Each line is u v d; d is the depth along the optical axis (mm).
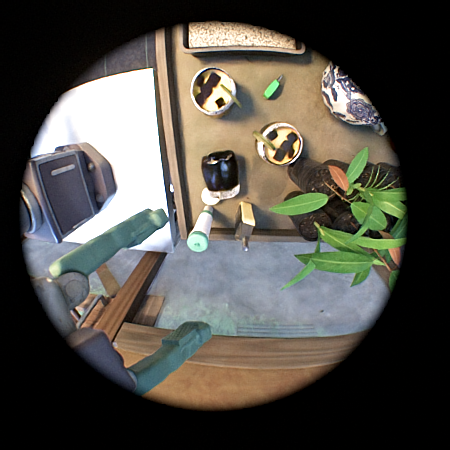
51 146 469
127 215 554
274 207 277
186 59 341
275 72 334
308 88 338
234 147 421
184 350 131
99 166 437
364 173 289
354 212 241
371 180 290
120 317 434
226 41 281
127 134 434
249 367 327
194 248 354
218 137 415
